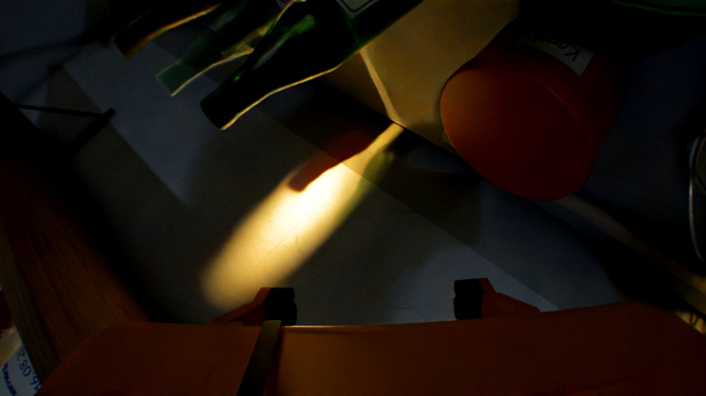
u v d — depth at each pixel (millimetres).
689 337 84
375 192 512
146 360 103
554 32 258
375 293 442
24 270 235
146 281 486
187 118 639
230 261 487
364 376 96
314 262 472
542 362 92
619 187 345
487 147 317
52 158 615
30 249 271
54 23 764
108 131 659
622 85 268
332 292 449
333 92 620
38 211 355
